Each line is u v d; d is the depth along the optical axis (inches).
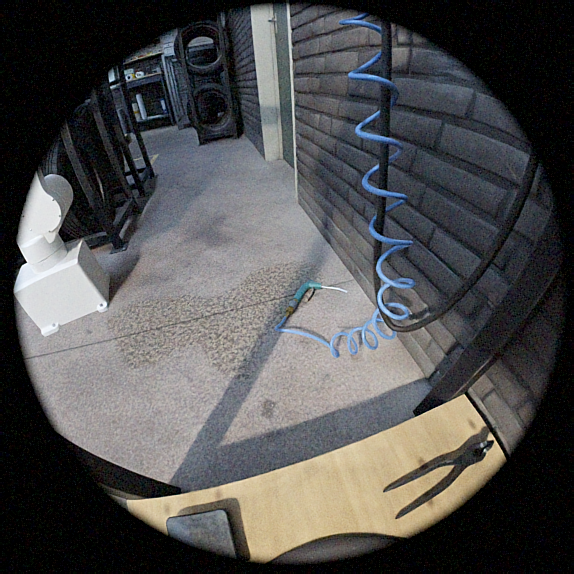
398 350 26.92
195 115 103.06
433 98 15.17
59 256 28.62
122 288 37.31
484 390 16.78
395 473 13.62
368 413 22.18
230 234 47.41
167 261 41.96
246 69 77.89
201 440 21.05
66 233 43.05
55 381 25.17
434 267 19.82
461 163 14.91
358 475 13.76
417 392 23.24
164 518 11.99
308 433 21.24
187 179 74.11
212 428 21.85
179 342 29.27
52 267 28.01
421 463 13.85
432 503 11.99
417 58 14.96
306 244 43.44
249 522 12.14
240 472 19.07
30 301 27.49
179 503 12.79
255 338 29.20
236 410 23.07
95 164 48.44
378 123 21.95
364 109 23.26
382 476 13.58
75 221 38.90
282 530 11.79
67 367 26.73
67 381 25.30
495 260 14.19
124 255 44.39
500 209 13.13
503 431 14.96
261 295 34.53
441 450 14.24
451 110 14.15
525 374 13.06
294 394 24.01
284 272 38.02
